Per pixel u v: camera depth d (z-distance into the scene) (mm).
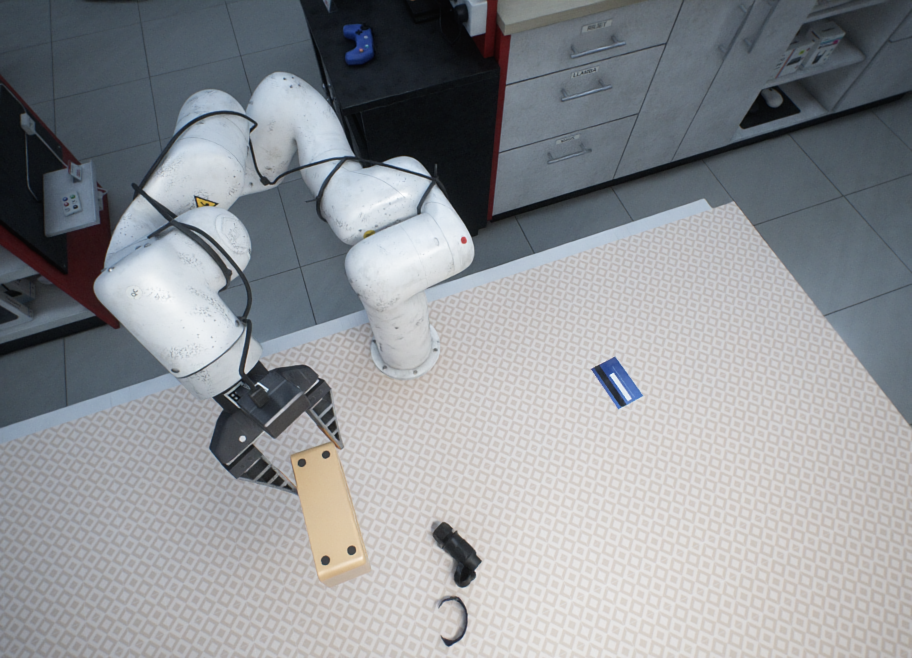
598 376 905
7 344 1855
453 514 809
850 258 2047
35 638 740
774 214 2146
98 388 1836
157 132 2375
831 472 832
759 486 823
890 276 2009
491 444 856
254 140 743
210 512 813
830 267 2030
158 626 746
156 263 412
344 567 497
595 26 1411
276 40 2651
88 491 829
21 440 866
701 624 741
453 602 756
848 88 2143
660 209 2160
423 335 823
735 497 816
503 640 734
